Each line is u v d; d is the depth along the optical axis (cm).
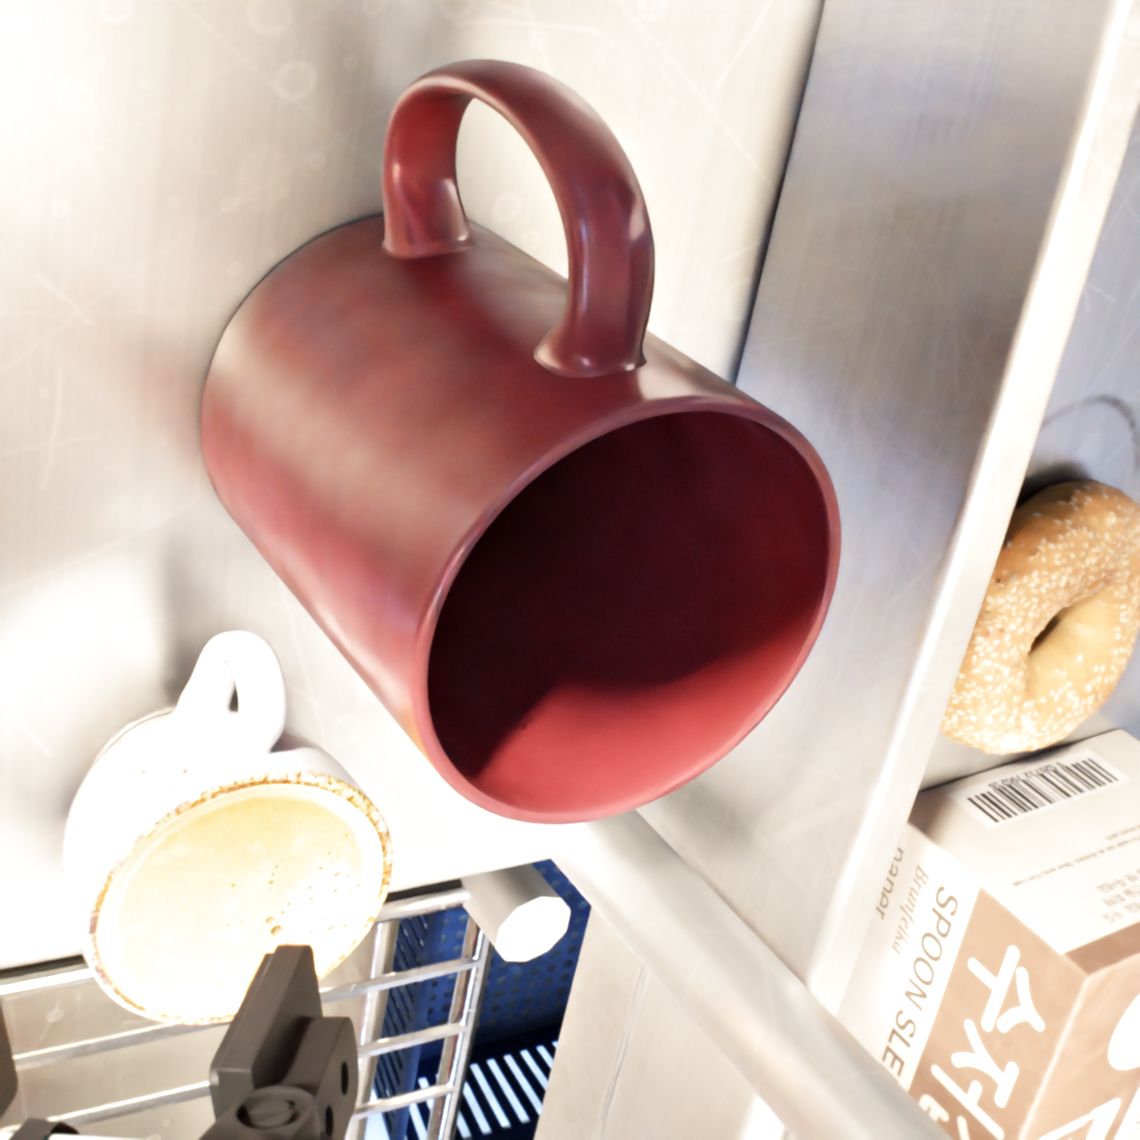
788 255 35.4
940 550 32.4
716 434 29.3
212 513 32.4
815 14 33.7
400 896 48.4
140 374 30.1
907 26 31.4
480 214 32.1
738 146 34.4
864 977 51.5
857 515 34.4
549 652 31.6
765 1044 34.0
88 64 26.6
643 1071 47.9
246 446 29.0
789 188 35.1
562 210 23.7
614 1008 48.9
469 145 31.2
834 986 37.9
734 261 35.9
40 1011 52.4
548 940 49.2
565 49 31.2
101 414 30.0
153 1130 58.0
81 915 30.2
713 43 32.8
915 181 31.8
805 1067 33.2
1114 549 44.4
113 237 28.4
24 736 32.6
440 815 39.9
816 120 34.1
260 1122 21.0
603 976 49.3
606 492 33.1
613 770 28.7
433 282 28.0
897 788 35.0
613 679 30.6
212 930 31.9
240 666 30.1
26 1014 52.2
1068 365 43.6
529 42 30.7
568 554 33.3
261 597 34.0
